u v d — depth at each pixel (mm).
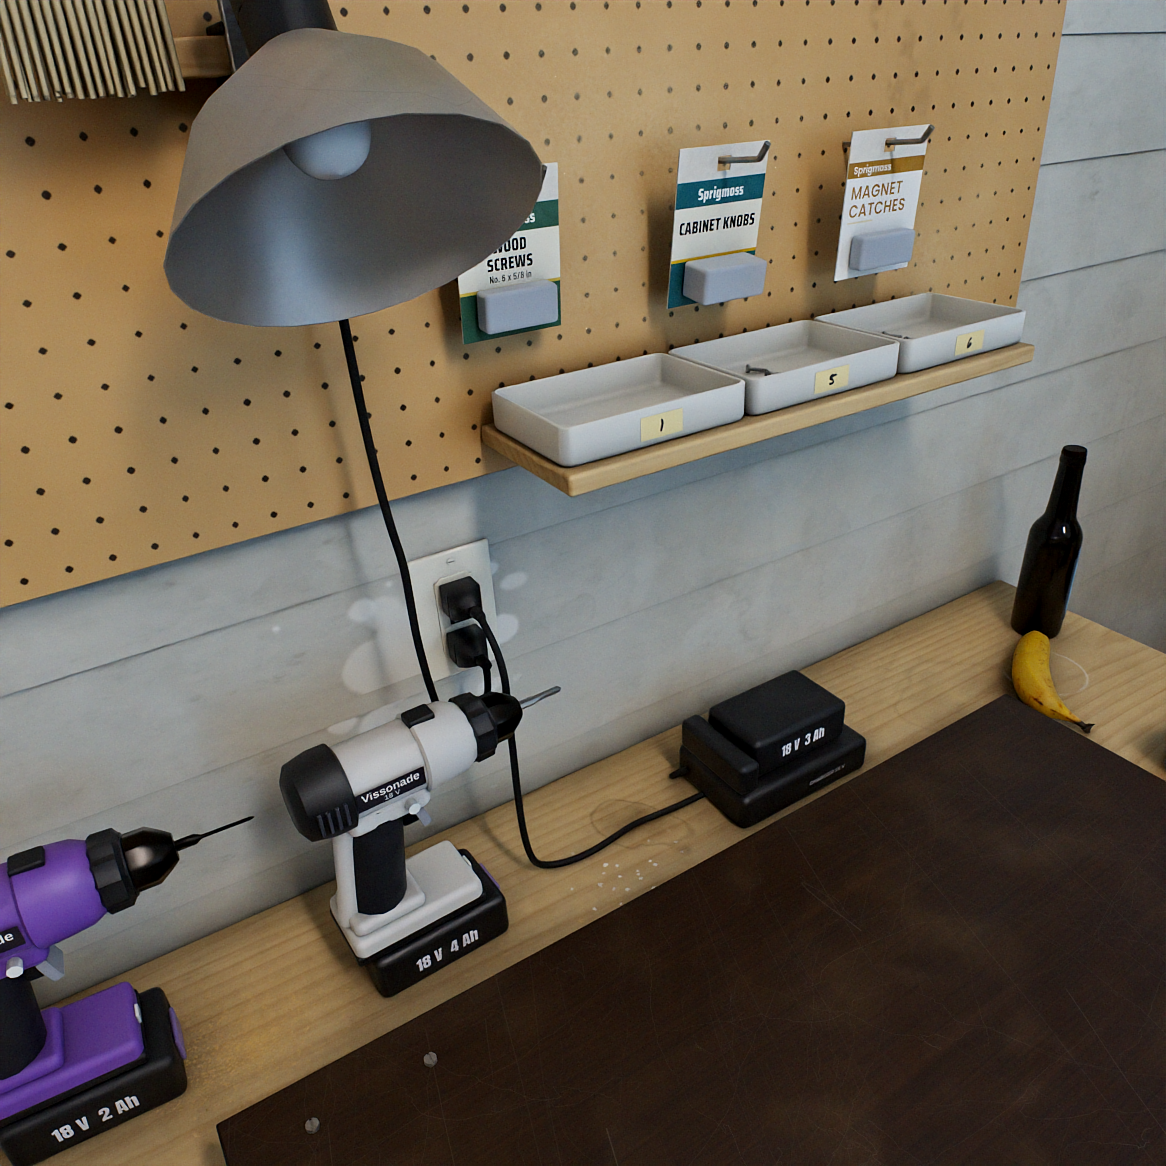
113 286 500
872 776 756
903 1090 521
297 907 756
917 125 695
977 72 770
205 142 339
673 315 706
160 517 564
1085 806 710
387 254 473
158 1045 603
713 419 613
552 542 766
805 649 1012
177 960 715
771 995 581
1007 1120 502
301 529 642
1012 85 798
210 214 410
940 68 747
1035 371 1027
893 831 700
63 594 575
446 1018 581
